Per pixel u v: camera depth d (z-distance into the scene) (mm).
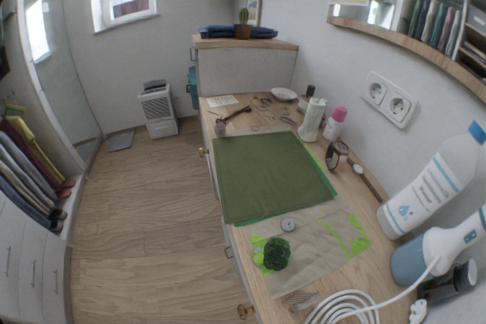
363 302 162
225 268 823
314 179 343
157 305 612
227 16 1110
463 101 105
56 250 498
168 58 1235
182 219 1011
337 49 377
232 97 593
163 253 837
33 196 441
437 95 159
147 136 1570
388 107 279
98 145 1401
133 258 775
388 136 305
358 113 381
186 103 1640
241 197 303
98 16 709
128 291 625
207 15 1056
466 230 75
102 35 808
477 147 90
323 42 416
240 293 727
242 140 416
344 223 273
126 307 551
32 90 405
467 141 112
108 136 1522
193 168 1319
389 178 317
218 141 408
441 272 93
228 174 339
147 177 1215
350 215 285
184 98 1590
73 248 683
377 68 281
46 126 621
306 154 396
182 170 1296
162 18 947
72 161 920
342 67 385
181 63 1315
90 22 659
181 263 813
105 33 811
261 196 307
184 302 656
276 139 429
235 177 334
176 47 1187
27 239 288
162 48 1146
